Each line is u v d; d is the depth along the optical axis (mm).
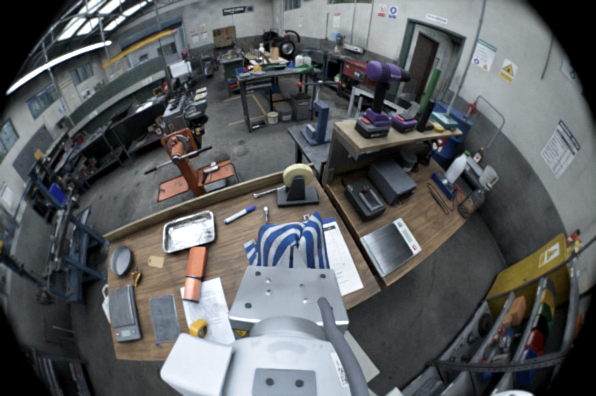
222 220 694
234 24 5188
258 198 759
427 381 710
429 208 749
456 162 747
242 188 742
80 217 1216
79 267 855
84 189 1872
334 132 601
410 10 1265
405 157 765
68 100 1727
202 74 5359
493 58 677
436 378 707
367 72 372
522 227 1032
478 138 1501
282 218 706
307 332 108
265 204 742
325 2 2638
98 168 1965
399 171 752
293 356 73
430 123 607
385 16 1744
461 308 1136
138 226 621
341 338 53
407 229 659
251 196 764
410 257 591
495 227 1517
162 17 3220
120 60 3602
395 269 588
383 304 1276
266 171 2095
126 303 423
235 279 565
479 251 1479
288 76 4392
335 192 785
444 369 738
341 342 51
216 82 4361
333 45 3451
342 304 144
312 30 3804
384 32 2022
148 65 1600
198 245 615
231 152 2301
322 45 3825
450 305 1181
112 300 411
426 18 1155
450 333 1014
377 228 687
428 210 742
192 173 1250
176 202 1822
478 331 853
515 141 931
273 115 2603
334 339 54
